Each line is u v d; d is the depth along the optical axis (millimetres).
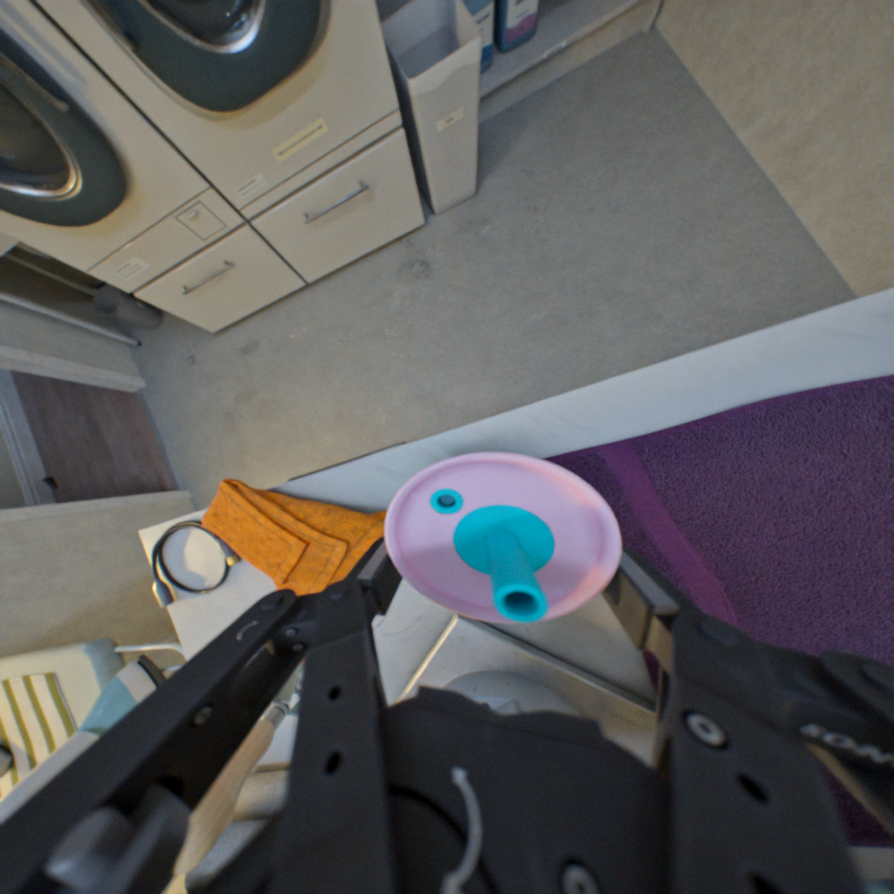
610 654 191
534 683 189
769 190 866
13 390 1789
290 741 255
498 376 1070
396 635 229
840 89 682
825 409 158
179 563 286
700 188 909
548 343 1025
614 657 190
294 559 213
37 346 1177
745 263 883
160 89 599
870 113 662
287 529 212
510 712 167
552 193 1017
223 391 1393
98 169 667
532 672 192
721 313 899
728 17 785
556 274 1016
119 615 1012
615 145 966
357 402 1215
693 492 175
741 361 172
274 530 213
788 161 814
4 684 392
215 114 661
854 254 786
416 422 1151
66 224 755
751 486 168
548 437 199
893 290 155
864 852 160
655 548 180
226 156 736
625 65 957
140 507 1232
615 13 877
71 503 1033
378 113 739
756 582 168
